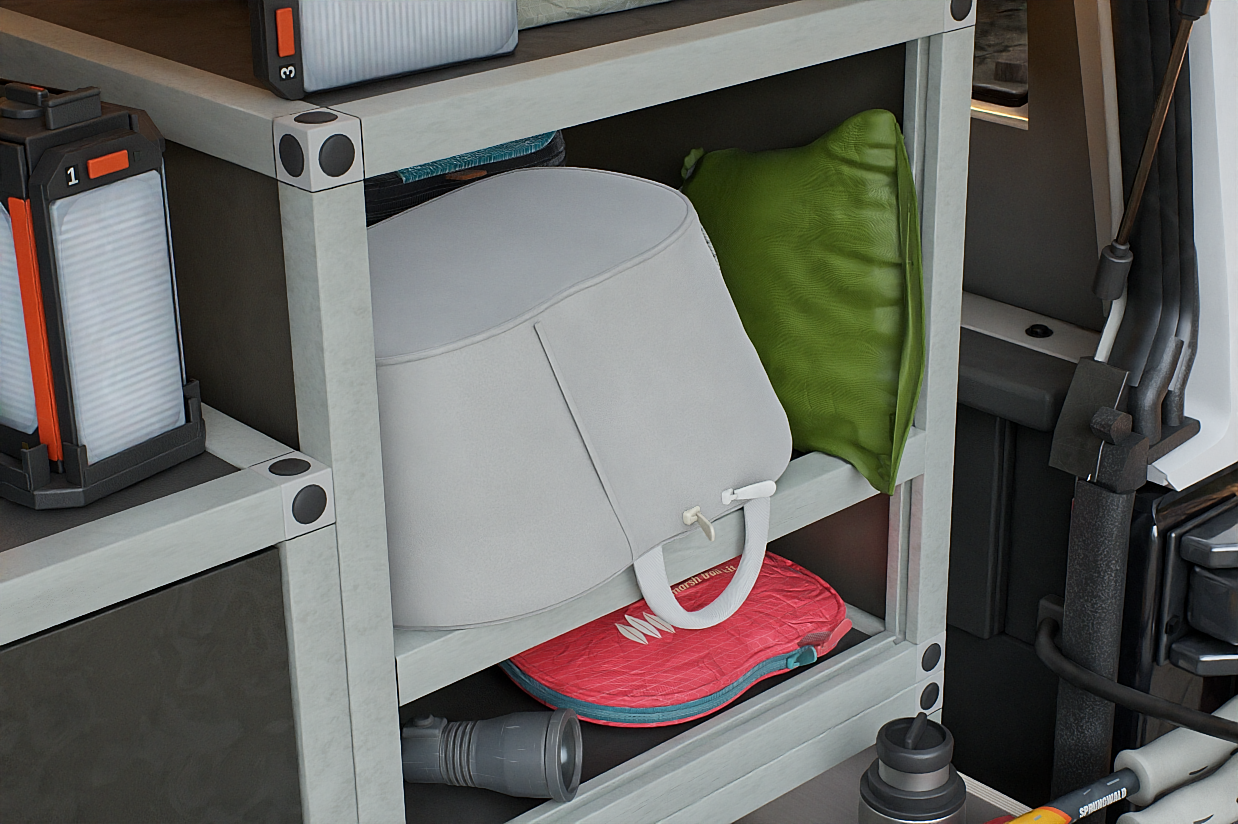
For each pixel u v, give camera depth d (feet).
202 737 3.588
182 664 3.517
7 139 3.321
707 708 4.645
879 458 4.522
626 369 4.030
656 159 5.219
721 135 5.023
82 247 3.358
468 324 3.829
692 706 4.613
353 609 3.730
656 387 4.081
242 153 3.550
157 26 4.122
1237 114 4.625
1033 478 5.350
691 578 4.976
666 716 4.593
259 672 3.633
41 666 3.331
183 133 3.678
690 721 4.707
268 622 3.615
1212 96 4.560
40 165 3.305
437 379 3.753
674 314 4.106
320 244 3.461
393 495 3.801
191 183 3.789
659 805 4.459
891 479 4.488
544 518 3.905
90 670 3.396
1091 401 4.687
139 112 3.520
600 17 4.127
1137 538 4.739
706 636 4.765
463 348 3.774
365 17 3.597
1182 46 4.319
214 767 3.624
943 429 4.770
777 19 4.058
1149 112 4.539
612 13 4.158
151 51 3.928
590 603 4.140
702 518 4.125
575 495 3.948
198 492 3.525
